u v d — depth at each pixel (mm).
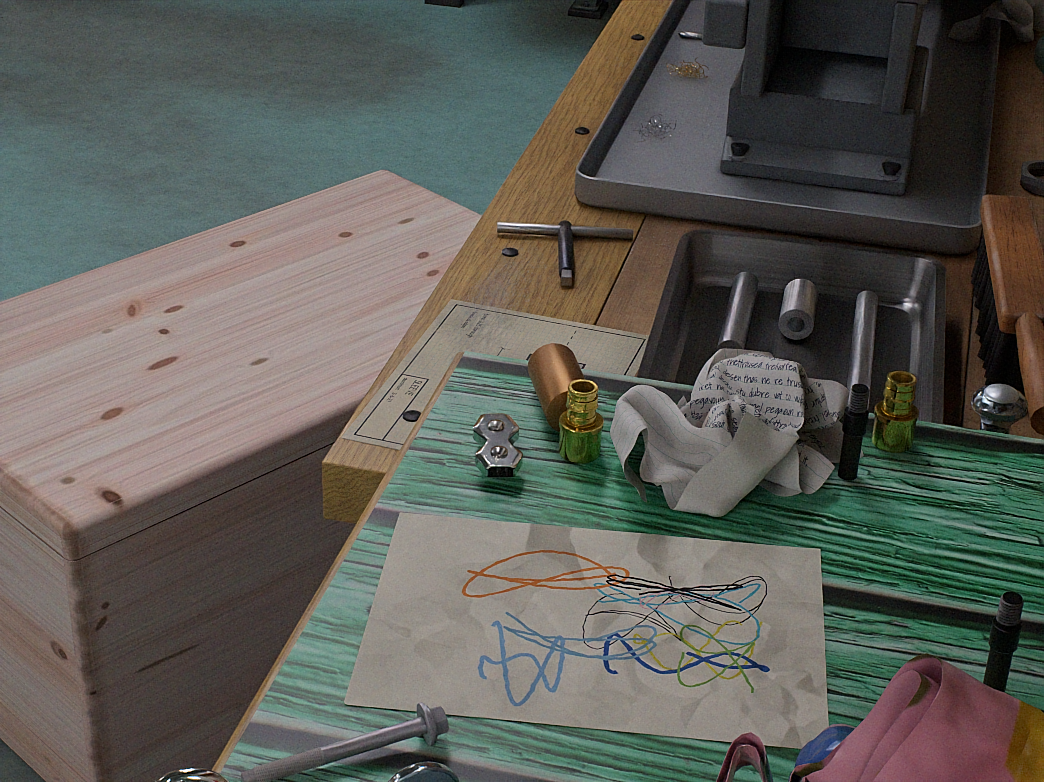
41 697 1979
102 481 1854
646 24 1925
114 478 1859
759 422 918
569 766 766
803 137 1578
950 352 1336
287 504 1991
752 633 846
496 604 859
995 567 898
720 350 1003
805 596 871
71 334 2111
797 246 1395
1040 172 1614
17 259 3166
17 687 2020
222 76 3933
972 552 908
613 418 955
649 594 869
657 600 865
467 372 1045
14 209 3336
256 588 2008
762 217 1494
